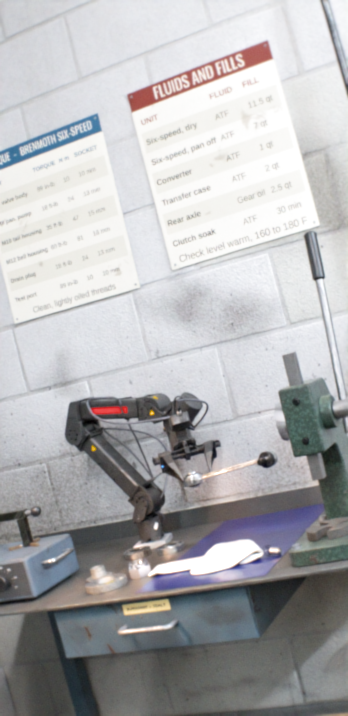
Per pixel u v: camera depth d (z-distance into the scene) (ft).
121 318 8.263
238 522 7.792
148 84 7.927
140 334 8.209
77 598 6.475
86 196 8.258
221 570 6.235
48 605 6.471
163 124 7.895
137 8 7.887
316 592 7.806
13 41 8.407
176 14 7.750
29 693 9.123
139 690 8.606
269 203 7.602
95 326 8.374
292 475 7.786
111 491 8.491
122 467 7.739
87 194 8.252
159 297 8.096
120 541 8.320
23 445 8.818
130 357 8.269
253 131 7.588
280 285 7.658
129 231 8.144
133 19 7.913
